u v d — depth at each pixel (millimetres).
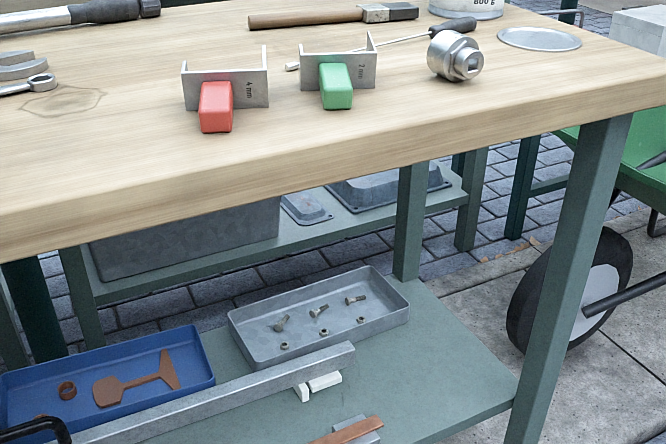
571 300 925
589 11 4409
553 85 652
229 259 1482
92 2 828
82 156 505
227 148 518
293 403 1087
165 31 818
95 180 470
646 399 1323
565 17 2557
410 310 1299
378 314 1282
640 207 2086
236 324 1249
